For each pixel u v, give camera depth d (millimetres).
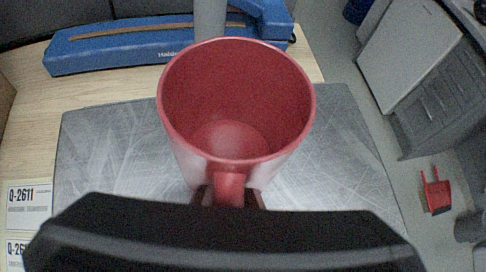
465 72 848
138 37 327
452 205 1295
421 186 1326
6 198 219
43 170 255
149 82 350
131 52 324
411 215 1219
